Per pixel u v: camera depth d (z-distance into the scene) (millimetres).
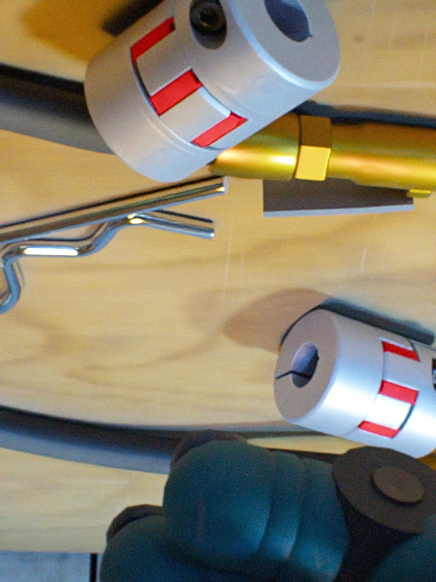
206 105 256
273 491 146
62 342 385
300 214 317
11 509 480
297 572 148
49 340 384
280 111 259
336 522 146
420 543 144
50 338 383
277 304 368
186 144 264
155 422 424
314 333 364
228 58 248
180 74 254
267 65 246
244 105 255
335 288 362
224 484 145
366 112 303
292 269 355
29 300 367
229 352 389
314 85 253
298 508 146
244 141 292
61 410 418
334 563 147
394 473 151
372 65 290
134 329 379
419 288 362
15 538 501
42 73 293
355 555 147
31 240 343
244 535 145
